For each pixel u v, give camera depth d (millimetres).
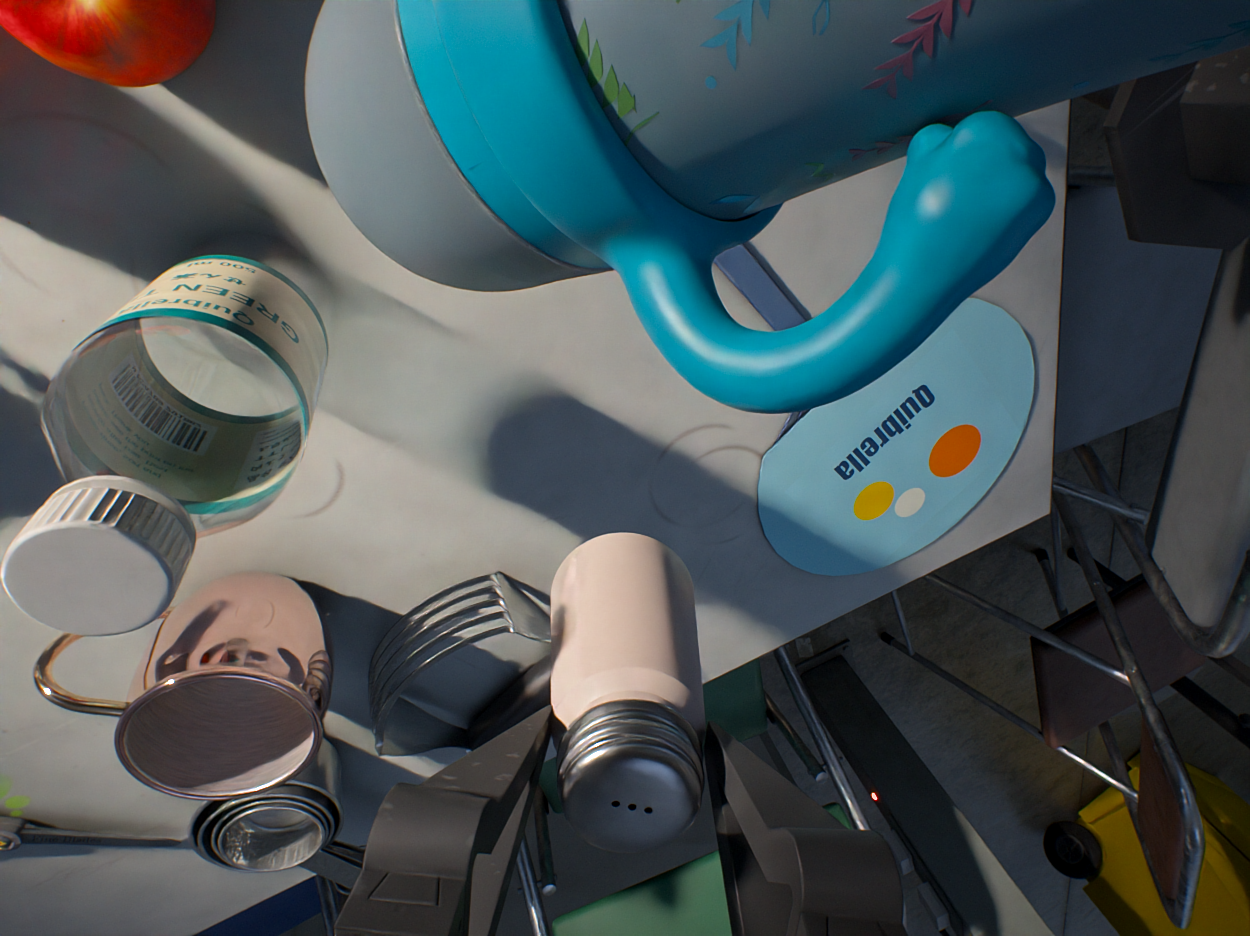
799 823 146
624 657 191
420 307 337
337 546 392
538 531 426
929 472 494
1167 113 390
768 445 443
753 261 369
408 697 466
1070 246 743
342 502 379
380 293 329
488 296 344
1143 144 396
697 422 418
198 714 373
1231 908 2222
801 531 488
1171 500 718
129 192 281
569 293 355
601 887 1418
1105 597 1134
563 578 248
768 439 440
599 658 193
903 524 515
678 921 834
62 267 288
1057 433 890
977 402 472
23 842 422
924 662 1632
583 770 167
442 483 390
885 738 1511
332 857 445
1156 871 1174
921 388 451
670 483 436
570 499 421
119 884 479
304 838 450
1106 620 1110
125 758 311
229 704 387
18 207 274
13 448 318
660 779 167
